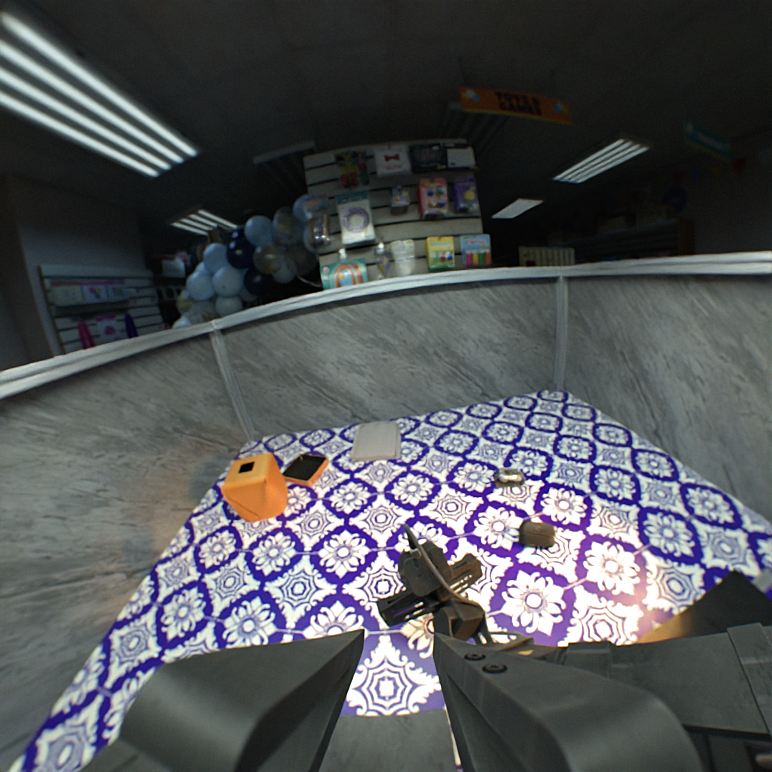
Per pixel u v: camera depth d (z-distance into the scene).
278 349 0.877
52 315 0.833
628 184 2.075
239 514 0.519
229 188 1.874
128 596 0.276
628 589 0.227
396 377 0.935
